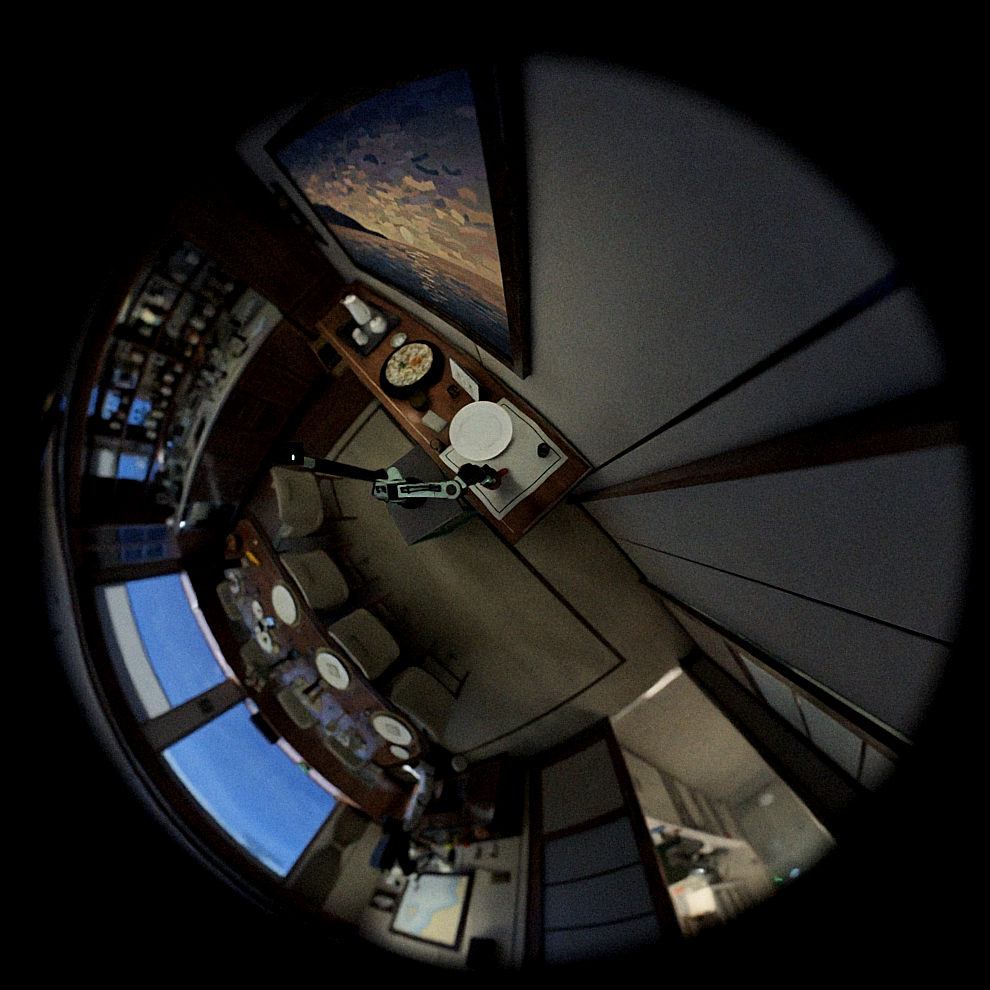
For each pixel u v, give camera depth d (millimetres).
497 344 629
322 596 1271
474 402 954
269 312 1138
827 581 201
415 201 235
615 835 650
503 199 165
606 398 484
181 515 1312
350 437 1999
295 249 790
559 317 370
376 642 1343
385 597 1814
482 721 1863
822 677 261
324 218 434
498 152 98
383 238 420
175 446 1112
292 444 472
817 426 130
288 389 1724
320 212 397
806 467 142
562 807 1062
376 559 1961
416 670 1450
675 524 648
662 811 931
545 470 946
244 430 1578
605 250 187
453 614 1887
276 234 602
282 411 1841
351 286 1045
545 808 1121
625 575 1749
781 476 219
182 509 1299
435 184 182
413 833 1078
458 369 878
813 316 74
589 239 185
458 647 1884
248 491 2123
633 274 194
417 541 1261
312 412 2064
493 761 1721
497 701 1848
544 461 947
